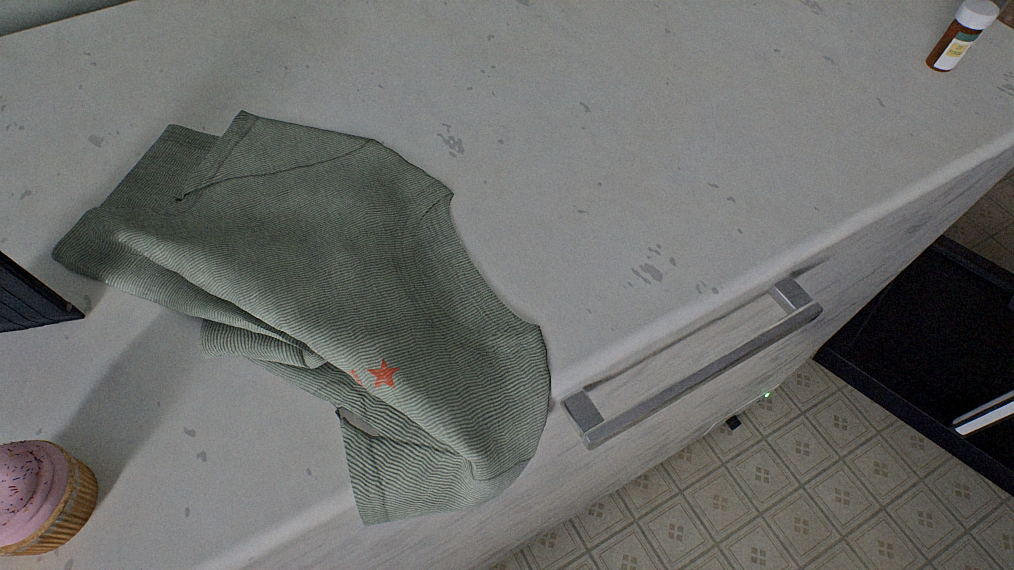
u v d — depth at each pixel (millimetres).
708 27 599
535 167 493
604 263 441
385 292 402
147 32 584
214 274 399
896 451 1237
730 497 1183
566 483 759
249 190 464
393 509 369
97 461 358
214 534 337
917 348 1252
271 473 356
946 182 504
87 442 365
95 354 397
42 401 378
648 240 453
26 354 396
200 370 391
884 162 500
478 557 879
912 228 619
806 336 845
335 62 563
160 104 529
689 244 452
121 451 362
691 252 448
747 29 598
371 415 372
